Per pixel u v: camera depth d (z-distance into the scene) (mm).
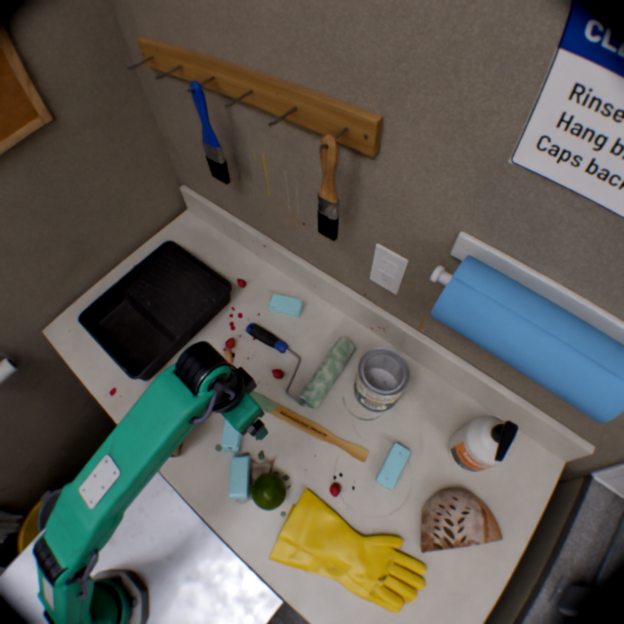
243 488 729
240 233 1048
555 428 688
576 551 645
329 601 643
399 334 848
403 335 839
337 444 793
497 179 448
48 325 999
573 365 421
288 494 750
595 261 427
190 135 884
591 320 475
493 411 804
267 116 653
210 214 1097
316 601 645
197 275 995
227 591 806
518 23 310
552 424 692
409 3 364
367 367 863
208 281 982
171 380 435
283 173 745
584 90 310
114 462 417
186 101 788
